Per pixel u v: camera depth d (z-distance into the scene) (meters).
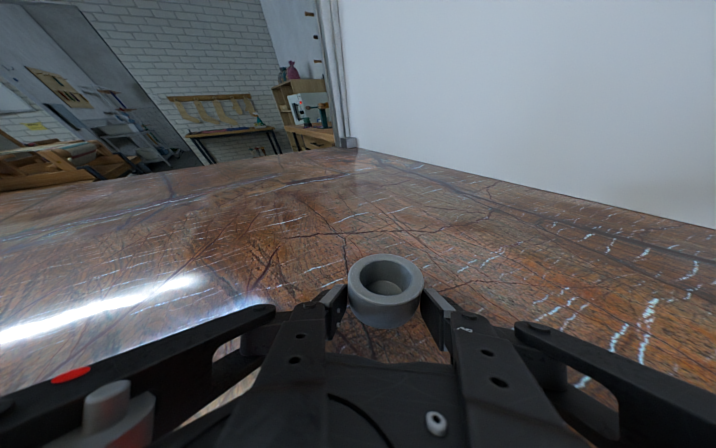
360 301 0.091
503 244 0.171
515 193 0.257
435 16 0.261
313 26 1.600
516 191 0.262
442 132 0.337
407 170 0.367
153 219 0.250
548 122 0.224
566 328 0.108
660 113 0.165
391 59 0.346
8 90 1.823
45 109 2.019
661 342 0.099
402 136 0.417
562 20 0.182
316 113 1.649
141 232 0.223
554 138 0.226
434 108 0.327
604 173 0.208
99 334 0.120
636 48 0.160
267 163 0.474
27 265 0.182
